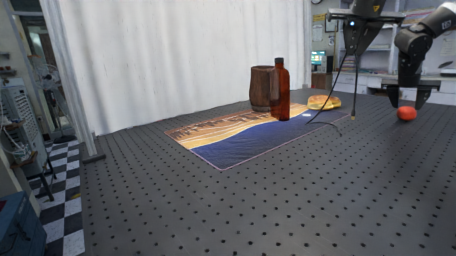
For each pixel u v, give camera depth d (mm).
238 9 950
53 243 1307
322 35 3751
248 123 736
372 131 592
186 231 292
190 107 925
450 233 241
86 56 656
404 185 341
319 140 560
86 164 513
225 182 408
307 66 1300
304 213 309
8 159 1351
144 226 304
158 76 820
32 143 1646
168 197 372
